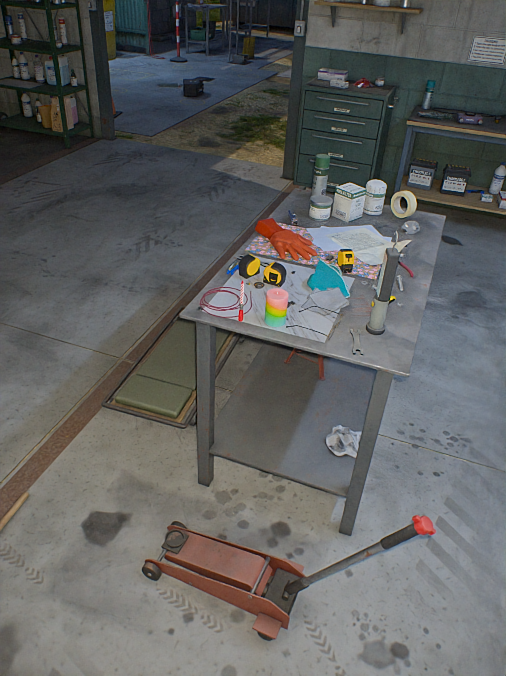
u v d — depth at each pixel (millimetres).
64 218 4234
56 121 5520
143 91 7755
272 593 1774
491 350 3108
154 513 2120
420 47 4231
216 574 1796
